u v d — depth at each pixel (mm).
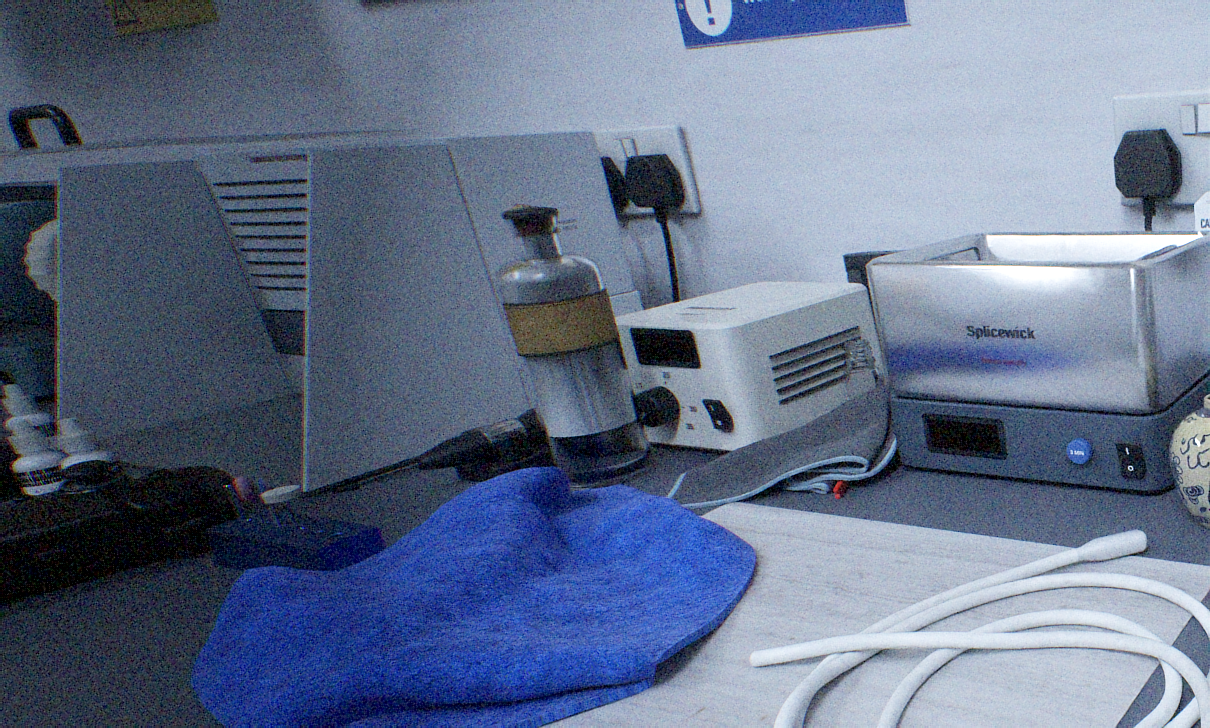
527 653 347
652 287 977
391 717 336
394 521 544
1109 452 510
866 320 697
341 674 328
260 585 375
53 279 815
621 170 922
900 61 775
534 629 374
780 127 844
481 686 338
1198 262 530
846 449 557
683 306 648
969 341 519
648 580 440
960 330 519
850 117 812
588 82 911
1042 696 343
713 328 581
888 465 588
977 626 393
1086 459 511
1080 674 355
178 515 503
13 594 466
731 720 339
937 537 479
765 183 873
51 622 445
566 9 889
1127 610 398
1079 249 607
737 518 518
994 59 743
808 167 848
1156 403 494
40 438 604
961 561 452
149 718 363
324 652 343
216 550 492
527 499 463
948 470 560
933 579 435
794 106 830
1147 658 363
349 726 328
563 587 413
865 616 406
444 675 335
